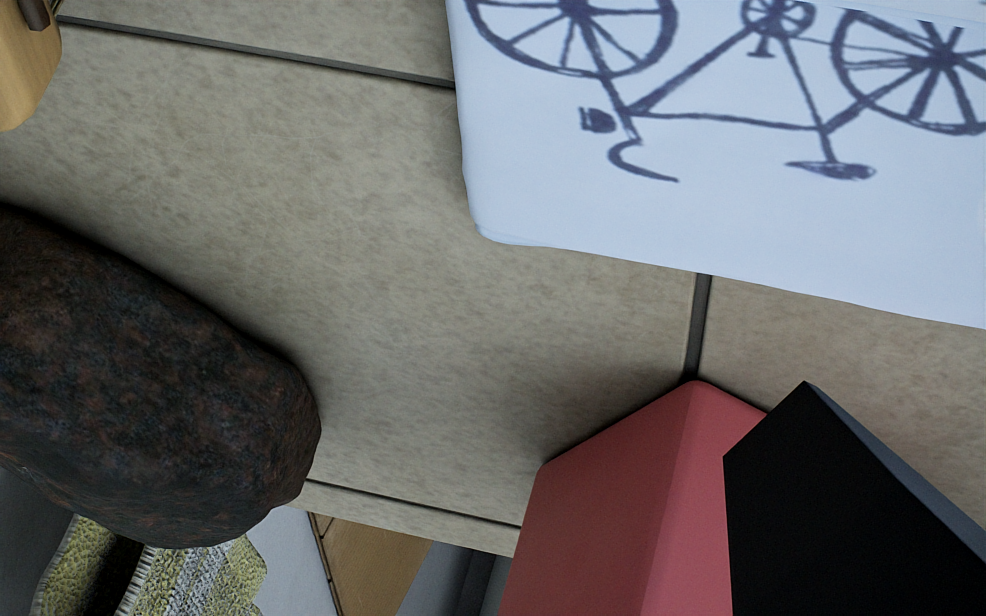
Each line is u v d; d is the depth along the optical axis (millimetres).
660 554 376
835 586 122
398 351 429
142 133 375
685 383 401
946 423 391
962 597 112
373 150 358
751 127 307
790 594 125
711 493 387
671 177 323
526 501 484
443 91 336
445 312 407
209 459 420
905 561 117
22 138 389
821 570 123
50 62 308
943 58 282
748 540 131
